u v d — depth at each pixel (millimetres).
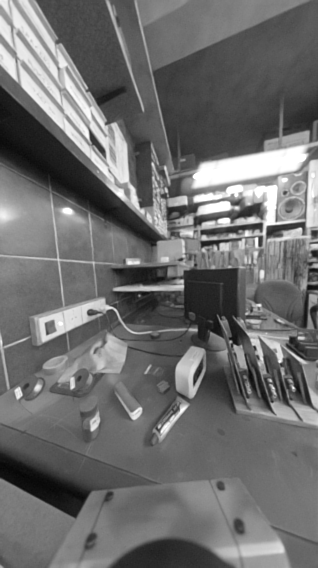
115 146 974
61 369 472
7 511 158
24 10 315
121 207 807
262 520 77
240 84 1411
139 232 1334
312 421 277
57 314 515
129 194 902
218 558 53
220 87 1427
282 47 1184
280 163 1695
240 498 90
